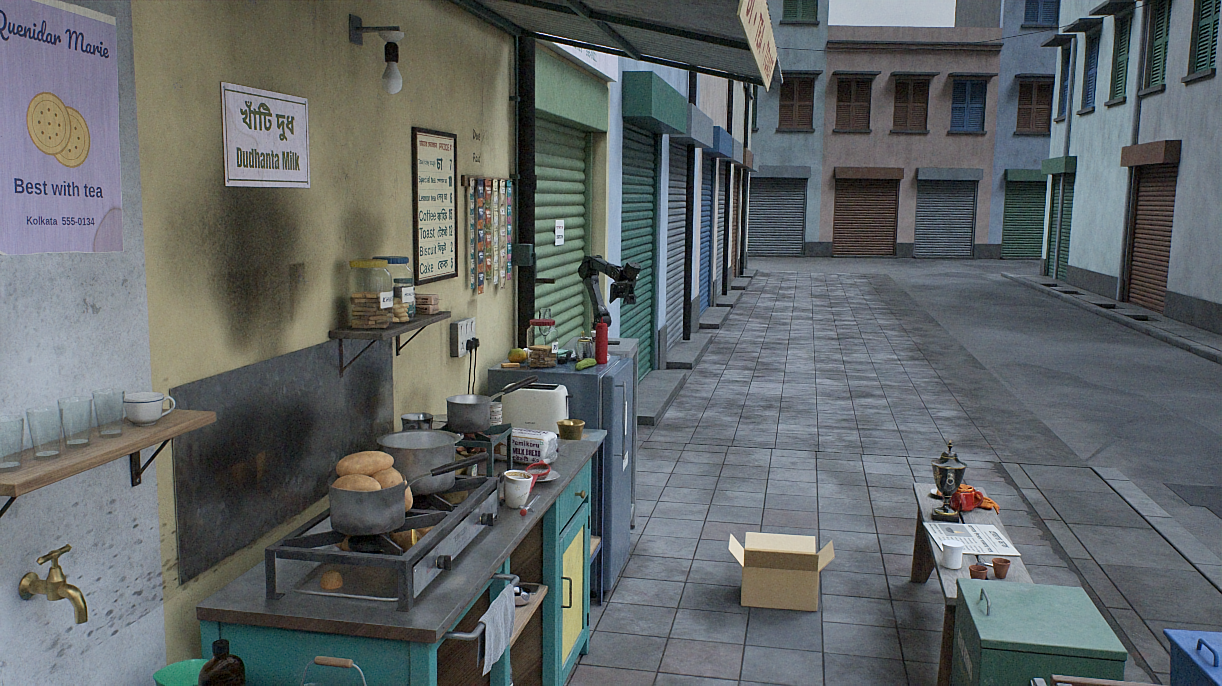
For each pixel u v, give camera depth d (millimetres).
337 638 2215
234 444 2481
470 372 4096
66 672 1942
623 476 4579
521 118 4695
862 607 4355
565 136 6314
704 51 3850
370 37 3158
